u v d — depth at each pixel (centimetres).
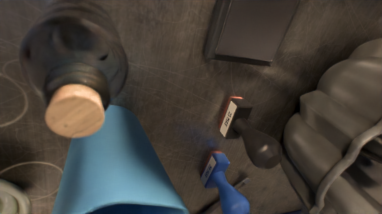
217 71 20.1
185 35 17.2
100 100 7.5
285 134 25.5
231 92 22.2
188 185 27.9
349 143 18.3
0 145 16.5
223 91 21.7
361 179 35.0
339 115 19.9
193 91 20.3
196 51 18.2
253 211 39.4
